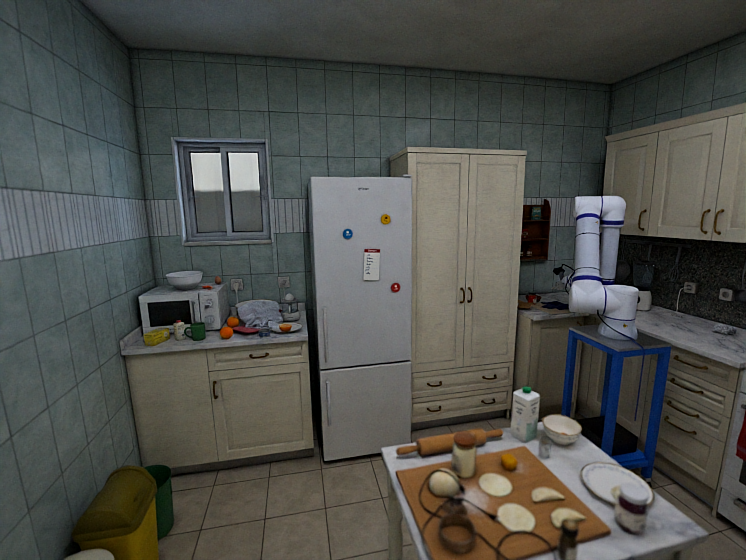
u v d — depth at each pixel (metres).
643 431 2.303
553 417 1.435
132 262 2.208
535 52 2.437
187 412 2.174
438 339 2.597
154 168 2.422
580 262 2.149
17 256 1.287
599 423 2.245
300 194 2.660
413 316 2.522
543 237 3.137
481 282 2.594
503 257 2.598
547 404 2.767
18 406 1.252
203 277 2.611
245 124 2.499
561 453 1.303
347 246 2.139
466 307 2.600
